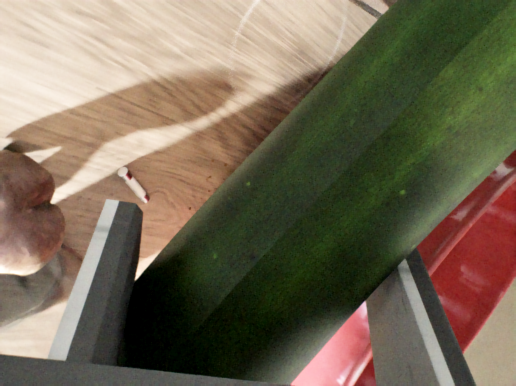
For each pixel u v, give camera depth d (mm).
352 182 126
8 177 284
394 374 139
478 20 113
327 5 391
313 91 138
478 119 118
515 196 500
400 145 122
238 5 342
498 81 115
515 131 123
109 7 290
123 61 313
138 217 146
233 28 350
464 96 116
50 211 302
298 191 130
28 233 284
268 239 132
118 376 90
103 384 88
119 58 310
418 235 136
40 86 290
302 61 408
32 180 292
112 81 316
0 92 279
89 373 89
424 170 124
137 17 303
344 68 132
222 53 355
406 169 123
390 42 123
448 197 130
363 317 319
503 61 113
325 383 330
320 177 128
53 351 104
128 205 147
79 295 117
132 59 316
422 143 120
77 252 373
